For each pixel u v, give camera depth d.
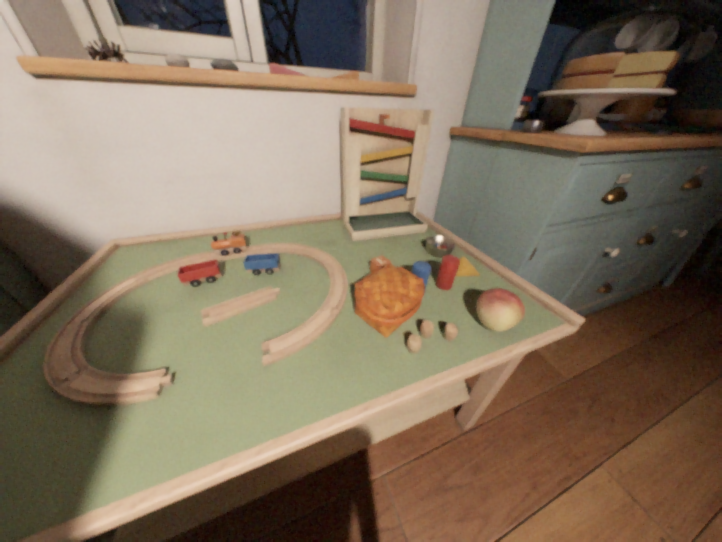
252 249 0.662
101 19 0.602
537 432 0.780
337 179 0.832
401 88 0.725
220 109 0.618
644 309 1.297
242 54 0.728
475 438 0.762
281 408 0.323
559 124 0.789
